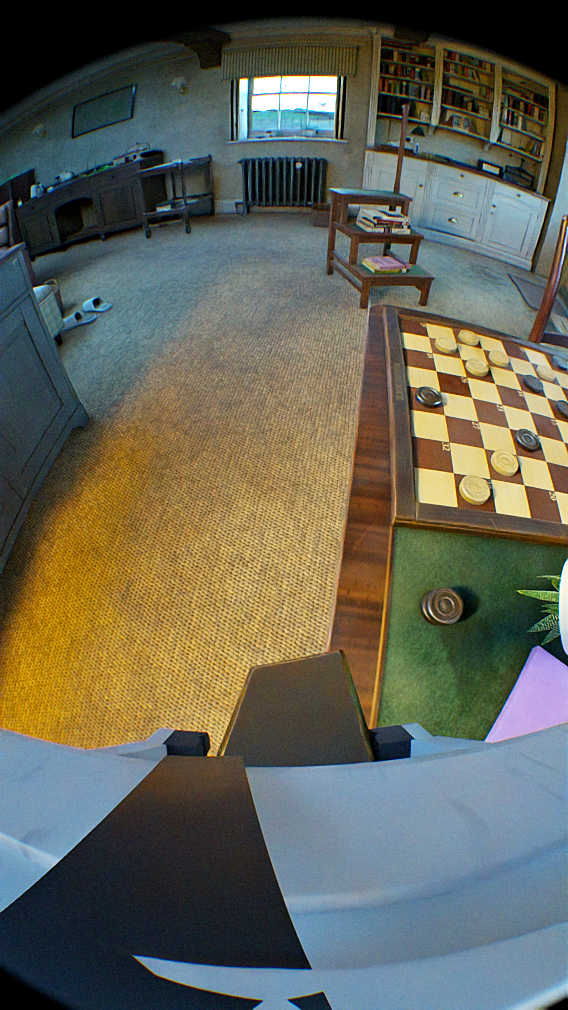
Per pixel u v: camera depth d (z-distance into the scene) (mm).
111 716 897
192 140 1957
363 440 393
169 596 1064
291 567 1116
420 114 1419
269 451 1306
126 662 971
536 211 1883
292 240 2307
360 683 284
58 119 1068
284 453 1303
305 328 1668
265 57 898
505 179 1747
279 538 1157
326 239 2336
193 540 1147
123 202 2260
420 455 372
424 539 342
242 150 2121
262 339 1618
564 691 266
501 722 258
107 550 1123
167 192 2533
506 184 1756
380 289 1913
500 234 2247
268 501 1214
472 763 53
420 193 2110
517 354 478
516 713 261
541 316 765
